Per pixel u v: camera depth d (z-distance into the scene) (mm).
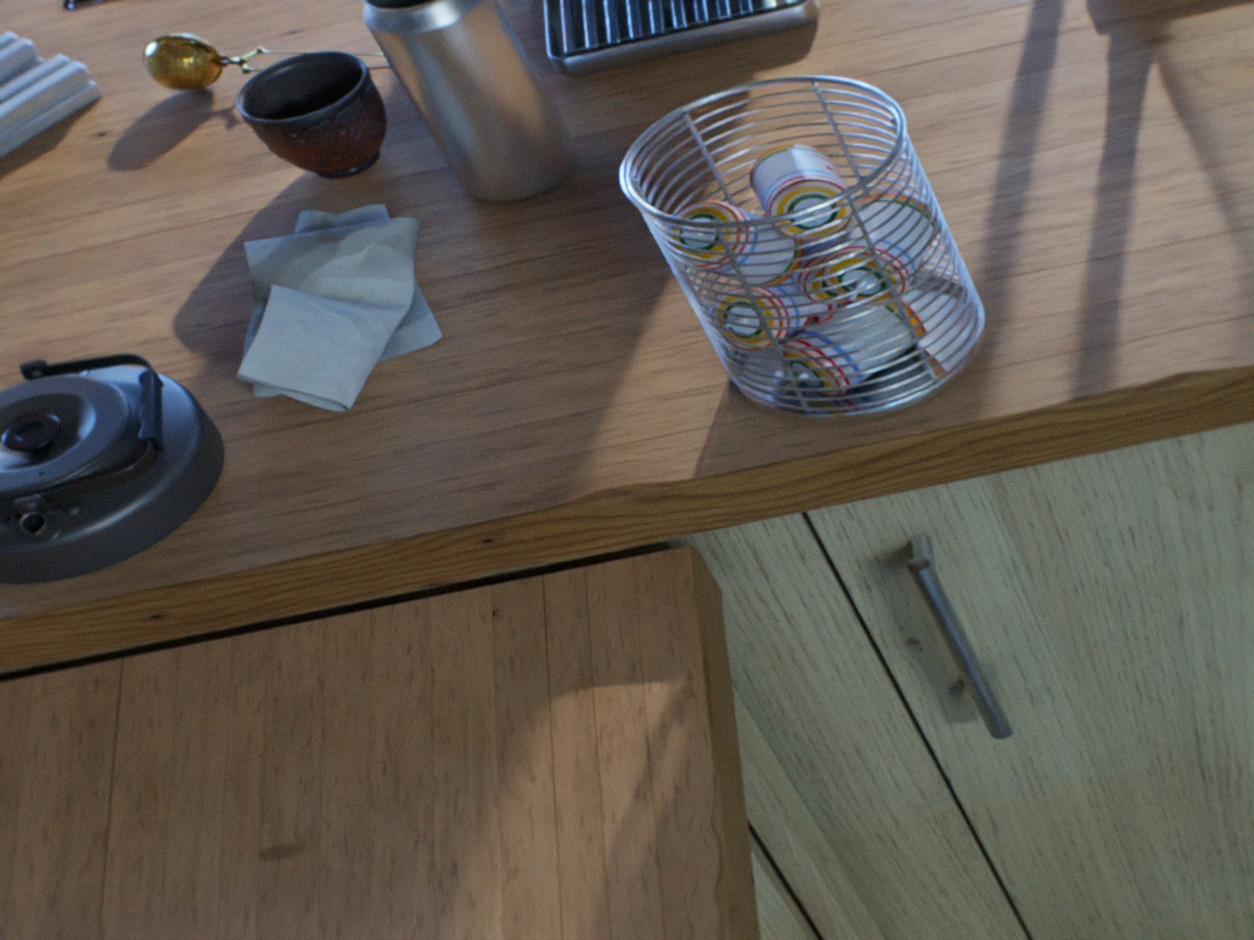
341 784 1597
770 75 1876
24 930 1579
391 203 1881
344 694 1646
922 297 1685
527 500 1648
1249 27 1787
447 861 1538
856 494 1636
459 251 1827
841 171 1787
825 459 1615
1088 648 1771
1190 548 1708
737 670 1773
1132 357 1606
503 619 1656
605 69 1922
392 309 1777
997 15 1861
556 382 1714
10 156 2037
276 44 2052
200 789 1622
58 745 1675
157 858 1592
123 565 1696
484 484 1667
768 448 1628
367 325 1758
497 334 1759
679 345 1709
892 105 1554
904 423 1614
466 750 1592
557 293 1772
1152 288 1641
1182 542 1704
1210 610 1749
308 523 1681
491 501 1655
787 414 1635
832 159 1798
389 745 1609
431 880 1532
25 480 1687
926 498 1669
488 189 1836
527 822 1543
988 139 1773
